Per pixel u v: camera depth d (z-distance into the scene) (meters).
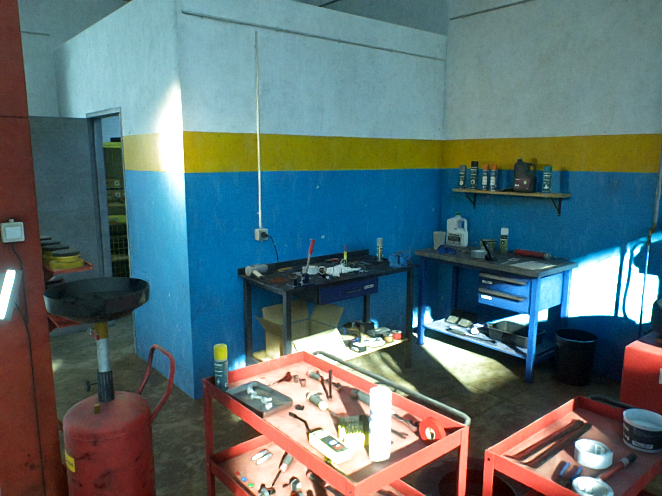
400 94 4.654
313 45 3.994
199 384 3.765
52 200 4.859
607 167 3.976
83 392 3.871
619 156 3.902
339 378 2.213
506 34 4.487
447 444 1.669
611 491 1.562
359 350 3.947
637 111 3.777
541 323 4.531
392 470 1.510
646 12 3.665
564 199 4.257
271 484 2.050
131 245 4.415
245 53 3.643
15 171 2.291
